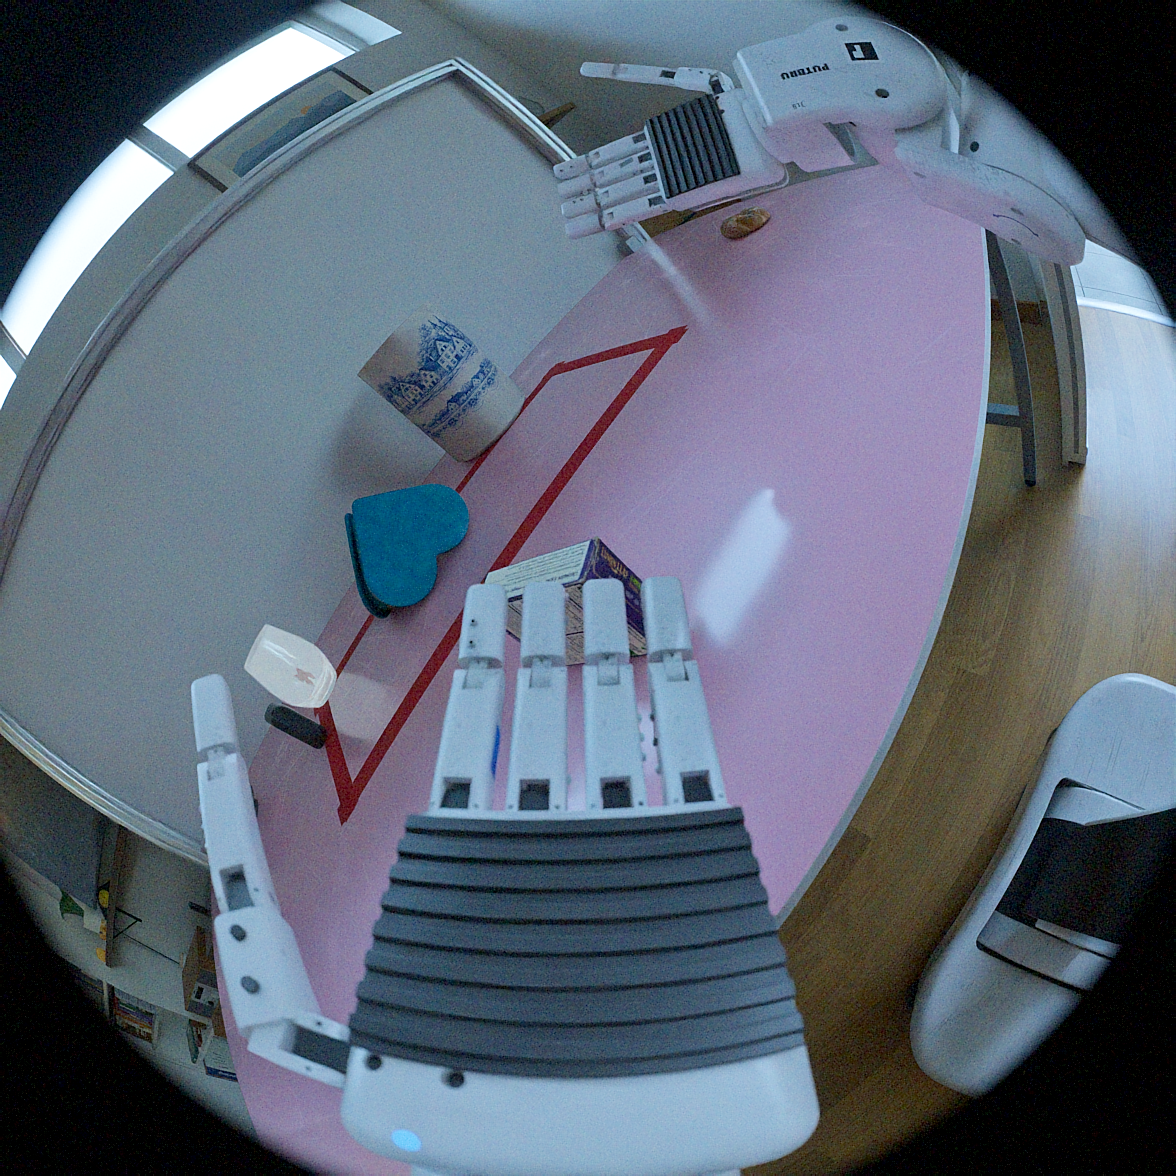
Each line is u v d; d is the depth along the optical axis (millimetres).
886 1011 458
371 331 723
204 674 668
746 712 209
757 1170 307
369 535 495
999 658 687
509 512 501
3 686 360
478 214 761
